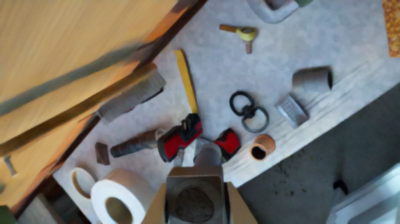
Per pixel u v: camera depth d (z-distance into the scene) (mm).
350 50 533
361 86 545
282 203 1752
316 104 591
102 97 449
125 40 444
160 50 757
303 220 1731
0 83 296
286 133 636
